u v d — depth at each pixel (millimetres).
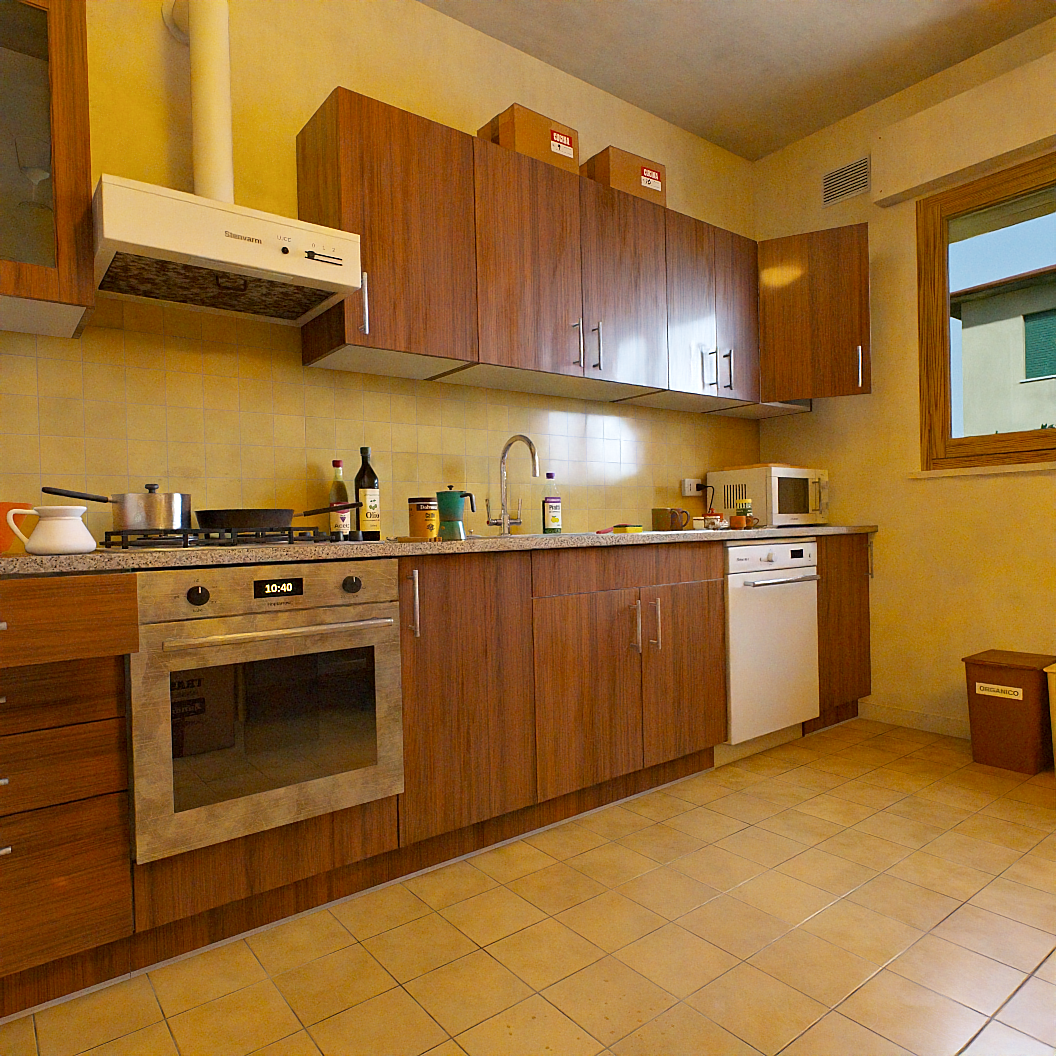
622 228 2695
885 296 3239
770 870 1927
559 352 2502
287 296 1984
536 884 1883
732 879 1883
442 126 2219
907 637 3203
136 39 2008
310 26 2313
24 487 1839
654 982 1469
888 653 3272
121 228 1577
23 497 1838
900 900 1759
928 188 3051
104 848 1443
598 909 1753
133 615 1326
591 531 3038
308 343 2235
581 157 3026
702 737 2579
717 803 2394
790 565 2896
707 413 3496
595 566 2265
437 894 1844
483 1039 1317
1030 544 2822
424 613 1891
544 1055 1274
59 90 1612
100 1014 1413
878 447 3282
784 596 2876
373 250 2076
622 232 2695
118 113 1980
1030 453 2816
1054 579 2762
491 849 2093
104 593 1298
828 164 3434
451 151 2239
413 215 2156
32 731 1375
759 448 3769
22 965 1360
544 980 1484
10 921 1349
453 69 2642
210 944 1624
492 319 2330
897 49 2881
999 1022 1328
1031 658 2688
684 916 1712
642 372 2756
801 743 3015
